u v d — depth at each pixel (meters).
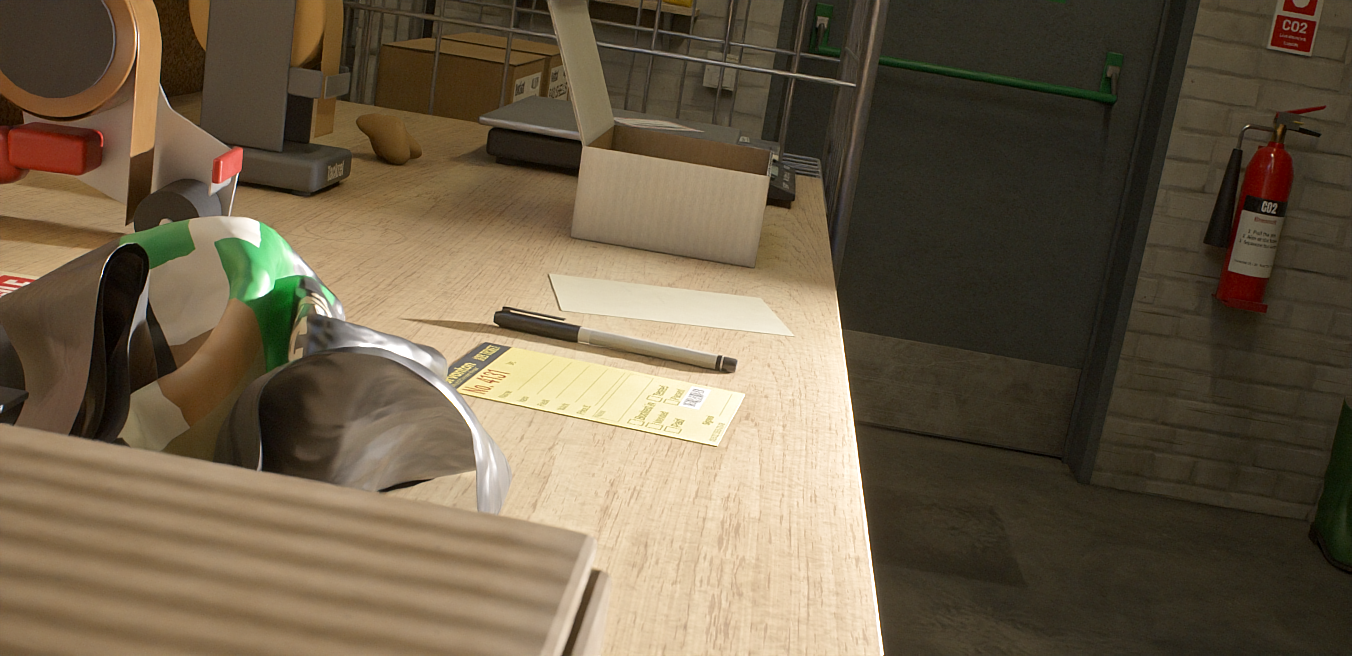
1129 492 3.745
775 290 1.080
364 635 0.144
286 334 0.583
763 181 1.131
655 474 0.648
